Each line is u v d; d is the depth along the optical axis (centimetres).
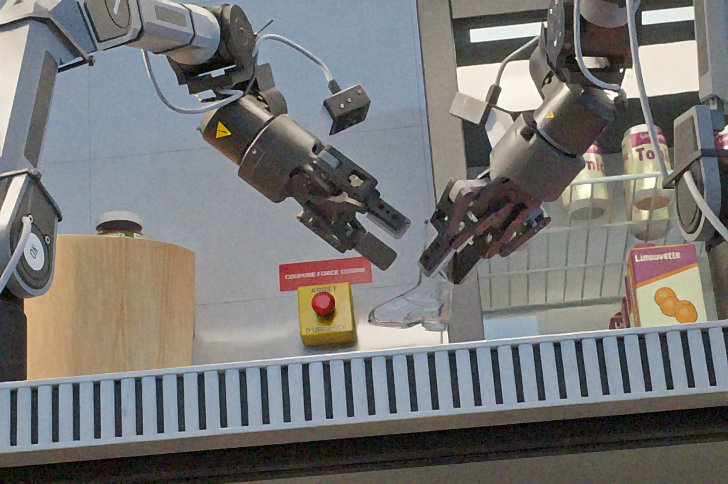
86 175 310.8
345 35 317.2
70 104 316.6
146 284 163.4
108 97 316.5
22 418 102.8
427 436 105.0
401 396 101.9
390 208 159.4
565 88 153.4
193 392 102.8
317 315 291.0
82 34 132.9
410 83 312.3
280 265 300.8
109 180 310.0
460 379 102.1
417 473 122.1
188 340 168.5
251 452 105.3
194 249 303.5
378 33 316.8
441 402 101.6
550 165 153.9
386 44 315.8
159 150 311.5
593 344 102.4
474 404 101.8
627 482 128.8
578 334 102.6
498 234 160.9
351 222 167.9
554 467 123.3
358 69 314.3
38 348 157.5
